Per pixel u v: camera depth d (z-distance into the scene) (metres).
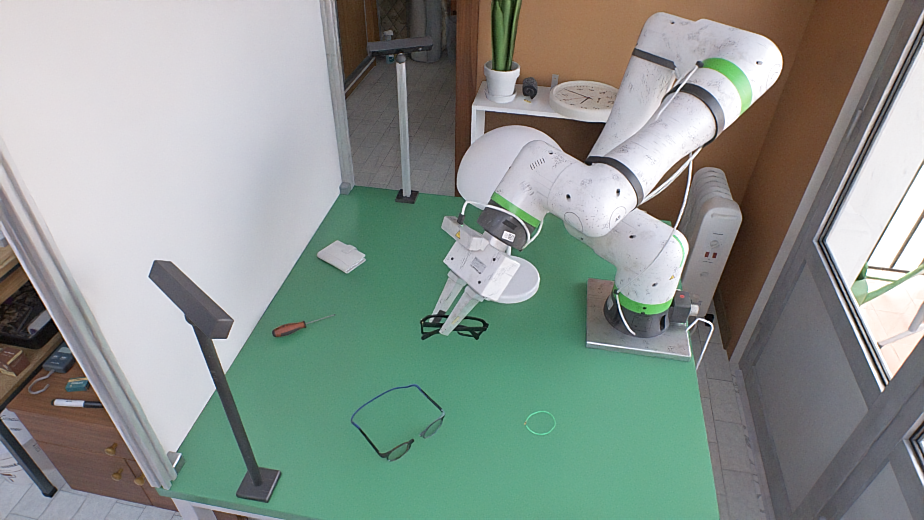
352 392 1.231
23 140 0.703
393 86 4.403
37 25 0.701
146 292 0.969
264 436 1.143
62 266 0.750
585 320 1.414
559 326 1.396
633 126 1.262
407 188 1.779
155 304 0.996
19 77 0.687
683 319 1.356
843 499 1.455
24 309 1.833
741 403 2.184
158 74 0.929
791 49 2.051
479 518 1.025
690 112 1.026
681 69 1.165
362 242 1.633
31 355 1.726
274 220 1.403
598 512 1.038
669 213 2.544
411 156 3.580
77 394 1.548
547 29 2.162
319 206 1.673
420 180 3.365
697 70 1.070
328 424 1.168
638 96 1.237
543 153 1.043
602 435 1.163
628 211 1.004
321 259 1.571
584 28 2.136
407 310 1.427
